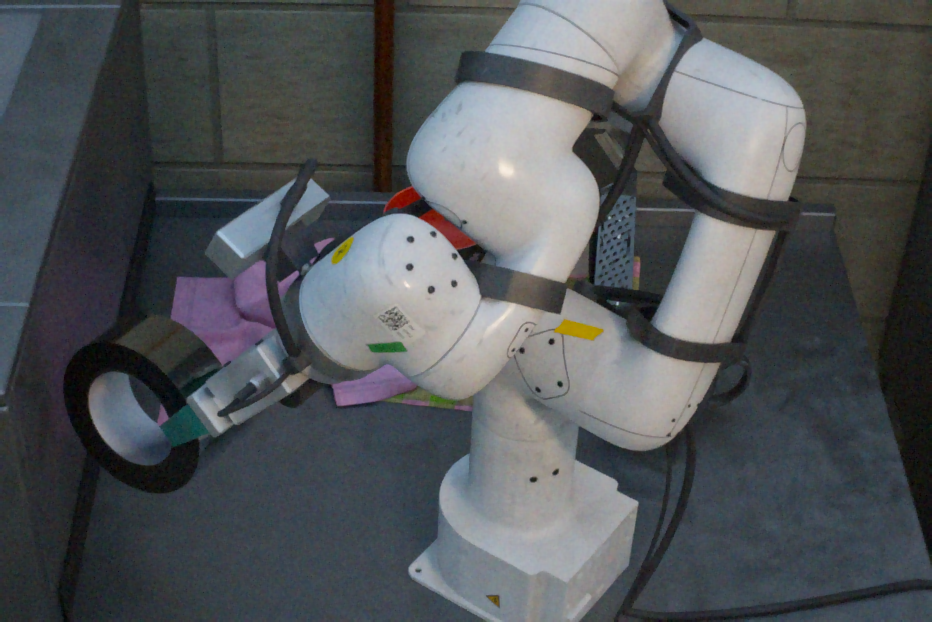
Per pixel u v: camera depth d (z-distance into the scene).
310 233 1.676
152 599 1.299
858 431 1.478
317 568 1.332
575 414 1.138
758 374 1.533
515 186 1.002
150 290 1.597
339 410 1.477
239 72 1.769
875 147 1.837
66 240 1.252
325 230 1.681
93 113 1.347
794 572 1.344
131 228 1.551
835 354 1.559
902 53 1.759
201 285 1.600
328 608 1.300
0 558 1.164
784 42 1.750
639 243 1.682
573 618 1.267
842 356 1.557
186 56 1.755
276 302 1.014
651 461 1.440
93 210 1.358
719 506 1.401
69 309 1.269
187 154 1.835
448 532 1.280
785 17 1.731
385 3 1.673
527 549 1.255
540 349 1.141
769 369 1.539
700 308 1.075
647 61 1.077
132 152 1.544
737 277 1.078
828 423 1.485
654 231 1.699
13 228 1.198
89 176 1.337
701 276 1.068
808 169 1.856
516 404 1.189
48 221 1.206
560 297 1.025
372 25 1.735
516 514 1.252
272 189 1.867
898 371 1.939
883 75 1.776
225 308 1.577
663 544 1.279
